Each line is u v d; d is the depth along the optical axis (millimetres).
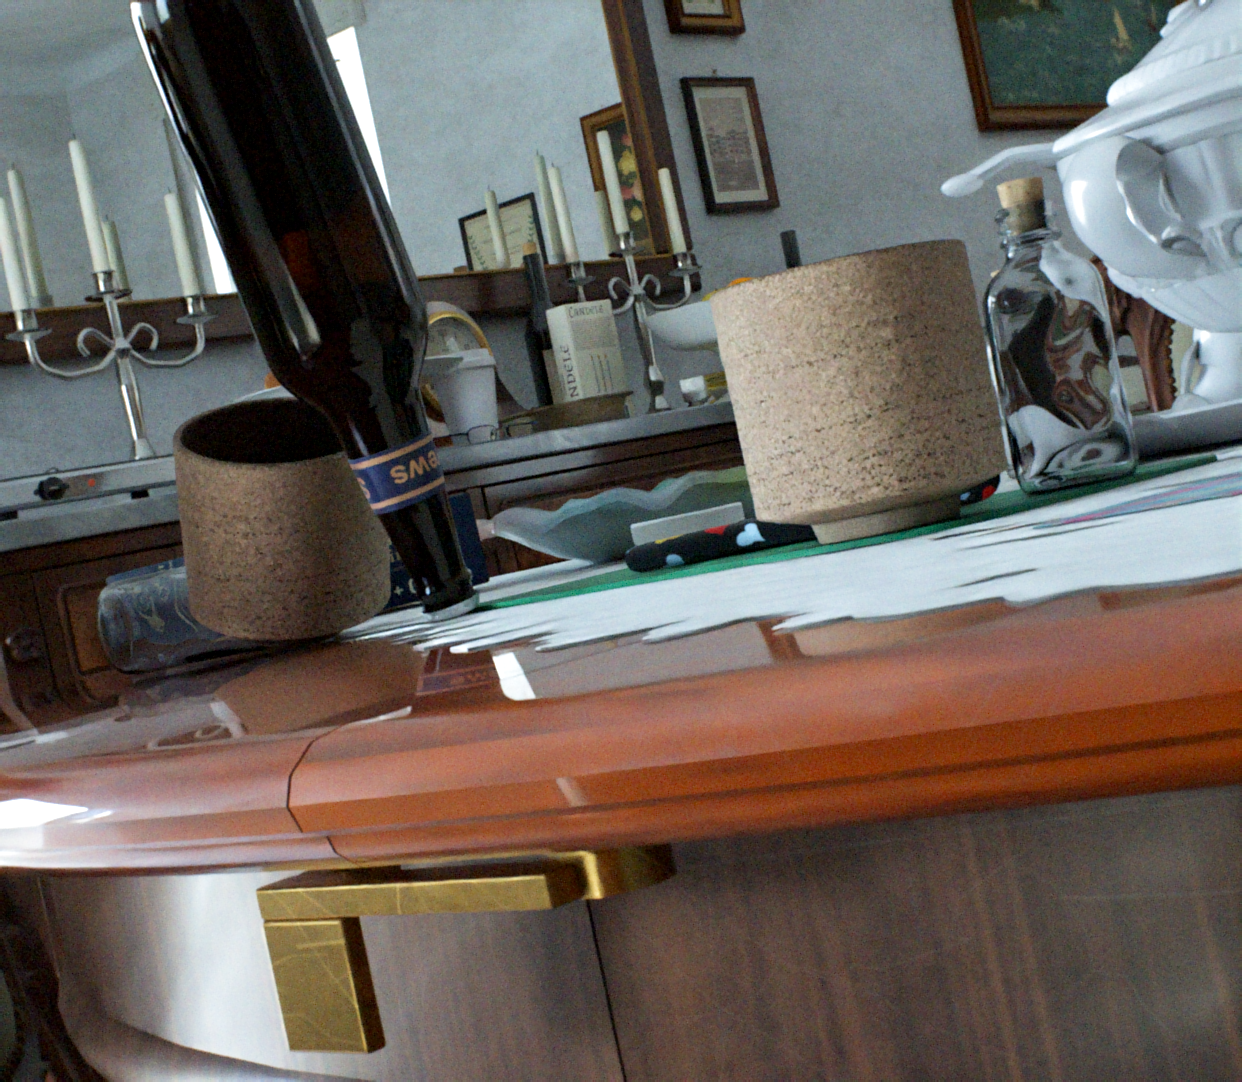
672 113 3855
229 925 530
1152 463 878
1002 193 720
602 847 349
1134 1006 358
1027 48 4724
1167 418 867
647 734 328
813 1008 395
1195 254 928
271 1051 523
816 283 640
